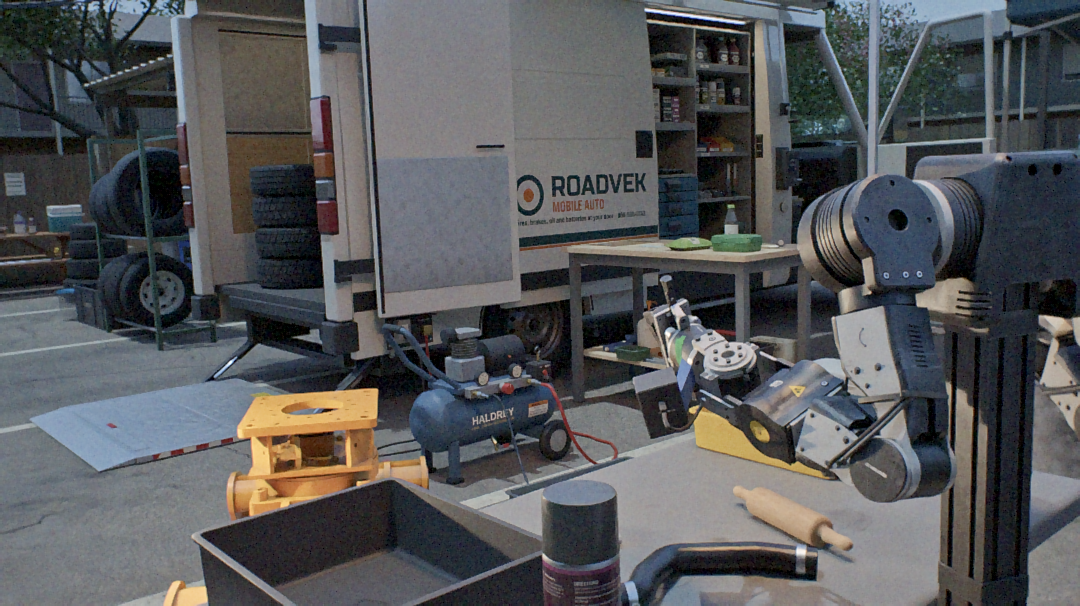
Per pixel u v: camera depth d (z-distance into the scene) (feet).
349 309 14.759
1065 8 19.996
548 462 13.002
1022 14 20.655
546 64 16.935
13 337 26.344
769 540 3.990
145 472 13.230
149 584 9.457
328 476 6.233
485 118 15.267
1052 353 3.407
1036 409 10.143
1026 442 3.035
